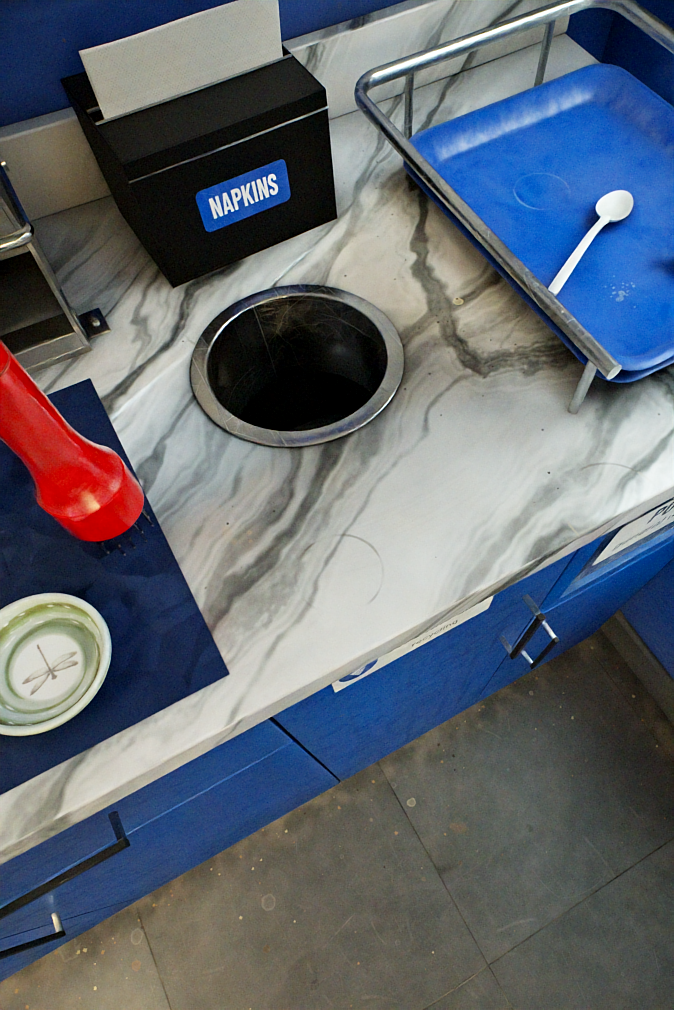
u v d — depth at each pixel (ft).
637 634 3.981
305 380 2.786
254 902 3.660
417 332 1.530
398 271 1.621
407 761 3.988
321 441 1.386
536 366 1.481
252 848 3.782
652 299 1.501
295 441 1.386
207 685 1.161
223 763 1.624
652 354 1.363
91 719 1.137
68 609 1.171
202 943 3.575
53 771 1.102
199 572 1.262
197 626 1.210
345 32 1.721
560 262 1.559
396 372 1.467
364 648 1.192
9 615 1.153
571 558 1.726
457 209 1.432
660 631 3.729
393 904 3.649
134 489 1.148
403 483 1.346
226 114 1.380
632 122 1.782
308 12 1.688
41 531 1.303
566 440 1.390
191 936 3.590
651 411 1.422
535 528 1.297
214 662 1.180
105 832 1.594
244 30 1.367
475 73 1.980
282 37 1.703
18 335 1.511
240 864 3.746
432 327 1.537
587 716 4.096
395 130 1.539
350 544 1.285
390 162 1.807
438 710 3.090
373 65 1.826
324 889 3.686
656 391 1.446
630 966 3.510
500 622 1.957
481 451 1.379
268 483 1.349
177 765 1.180
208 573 1.261
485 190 1.681
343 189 1.760
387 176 1.781
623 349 1.434
